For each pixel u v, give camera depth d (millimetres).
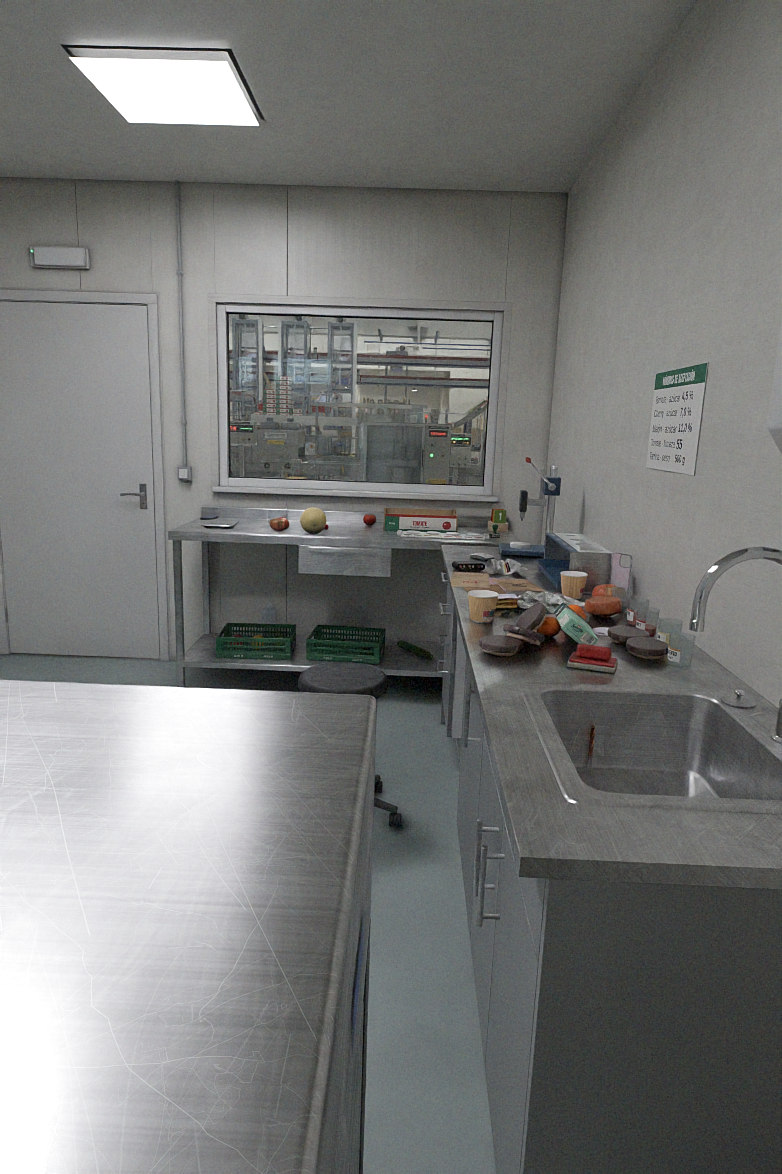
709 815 1076
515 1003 1181
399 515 3935
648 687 1602
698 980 987
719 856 971
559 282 3974
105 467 4260
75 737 357
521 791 1128
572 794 1117
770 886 954
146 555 4366
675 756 1595
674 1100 1030
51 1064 177
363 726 382
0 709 388
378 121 3056
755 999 991
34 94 2910
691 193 2118
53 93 2895
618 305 2838
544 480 3234
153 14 2305
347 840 277
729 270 1840
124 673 4245
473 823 1930
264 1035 187
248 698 415
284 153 3455
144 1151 157
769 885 954
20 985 201
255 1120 165
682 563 2078
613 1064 1020
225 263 4000
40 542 4367
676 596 2114
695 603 1292
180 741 357
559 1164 1059
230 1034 187
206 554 4281
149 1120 164
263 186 3912
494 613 2115
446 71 2608
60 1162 154
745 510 1702
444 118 3004
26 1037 184
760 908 961
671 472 2193
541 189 3843
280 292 4025
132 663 4422
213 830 280
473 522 4251
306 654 3958
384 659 4023
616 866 954
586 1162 1057
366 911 387
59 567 4396
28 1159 154
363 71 2629
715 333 1911
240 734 367
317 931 227
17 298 4059
